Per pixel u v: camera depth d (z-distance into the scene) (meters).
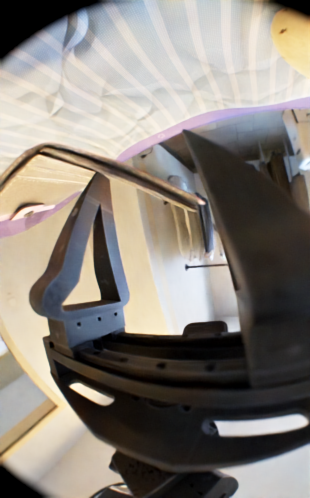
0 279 0.466
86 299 1.080
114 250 0.075
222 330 0.127
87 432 0.633
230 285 2.215
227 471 0.368
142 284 1.000
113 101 0.083
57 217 0.861
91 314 0.056
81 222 0.054
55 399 0.567
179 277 1.291
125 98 0.084
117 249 0.078
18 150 0.077
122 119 0.114
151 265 0.926
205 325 0.140
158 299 0.978
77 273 0.051
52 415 0.479
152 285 0.964
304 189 0.693
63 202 0.300
